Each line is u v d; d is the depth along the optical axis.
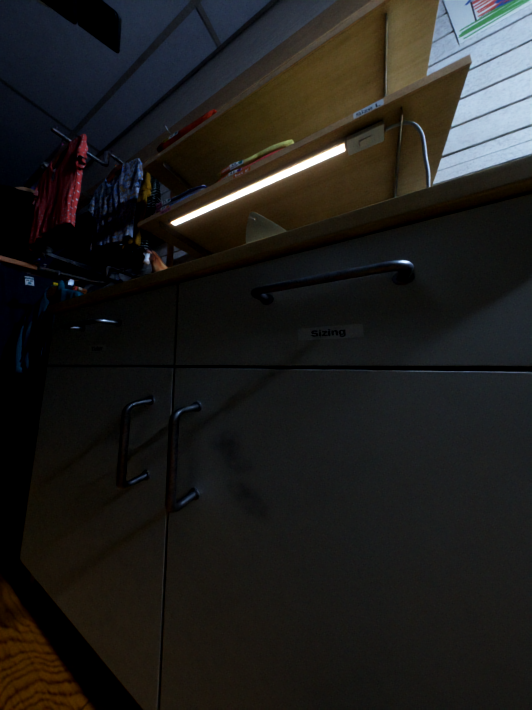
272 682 0.178
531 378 0.133
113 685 0.294
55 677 0.302
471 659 0.129
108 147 1.585
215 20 1.001
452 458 0.145
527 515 0.126
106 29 0.220
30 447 1.110
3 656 0.325
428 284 0.164
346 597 0.162
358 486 0.168
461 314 0.153
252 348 0.231
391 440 0.162
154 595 0.248
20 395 0.733
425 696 0.135
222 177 0.568
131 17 0.986
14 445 1.140
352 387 0.180
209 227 0.703
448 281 0.159
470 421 0.143
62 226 0.836
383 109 0.374
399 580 0.149
